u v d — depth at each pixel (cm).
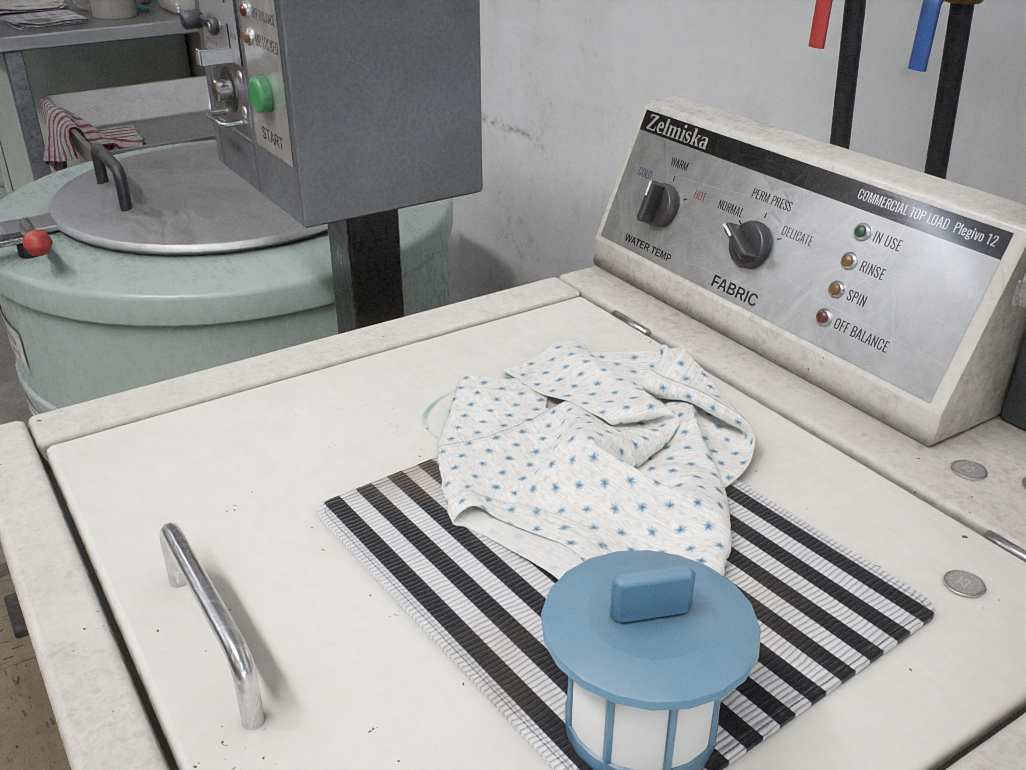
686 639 45.3
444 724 51.4
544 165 156.7
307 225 89.2
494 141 167.5
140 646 56.3
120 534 65.0
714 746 49.0
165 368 122.3
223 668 54.8
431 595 59.4
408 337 89.6
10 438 75.0
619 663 44.2
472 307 94.9
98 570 62.3
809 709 52.3
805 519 66.4
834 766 49.1
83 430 76.2
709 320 90.7
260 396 80.4
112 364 123.0
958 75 83.8
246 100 93.2
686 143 93.3
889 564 62.4
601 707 46.0
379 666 54.9
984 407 75.5
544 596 59.3
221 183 138.6
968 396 73.4
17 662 178.7
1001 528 65.5
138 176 141.9
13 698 171.5
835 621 57.5
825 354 80.0
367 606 59.1
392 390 81.2
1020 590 60.3
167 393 80.8
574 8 139.4
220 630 50.5
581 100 143.9
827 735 50.8
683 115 94.1
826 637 56.4
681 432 72.5
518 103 158.1
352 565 62.3
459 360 85.7
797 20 107.4
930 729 51.1
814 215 81.7
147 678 54.3
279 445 74.2
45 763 159.7
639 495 63.7
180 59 302.5
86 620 58.0
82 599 59.6
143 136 215.5
